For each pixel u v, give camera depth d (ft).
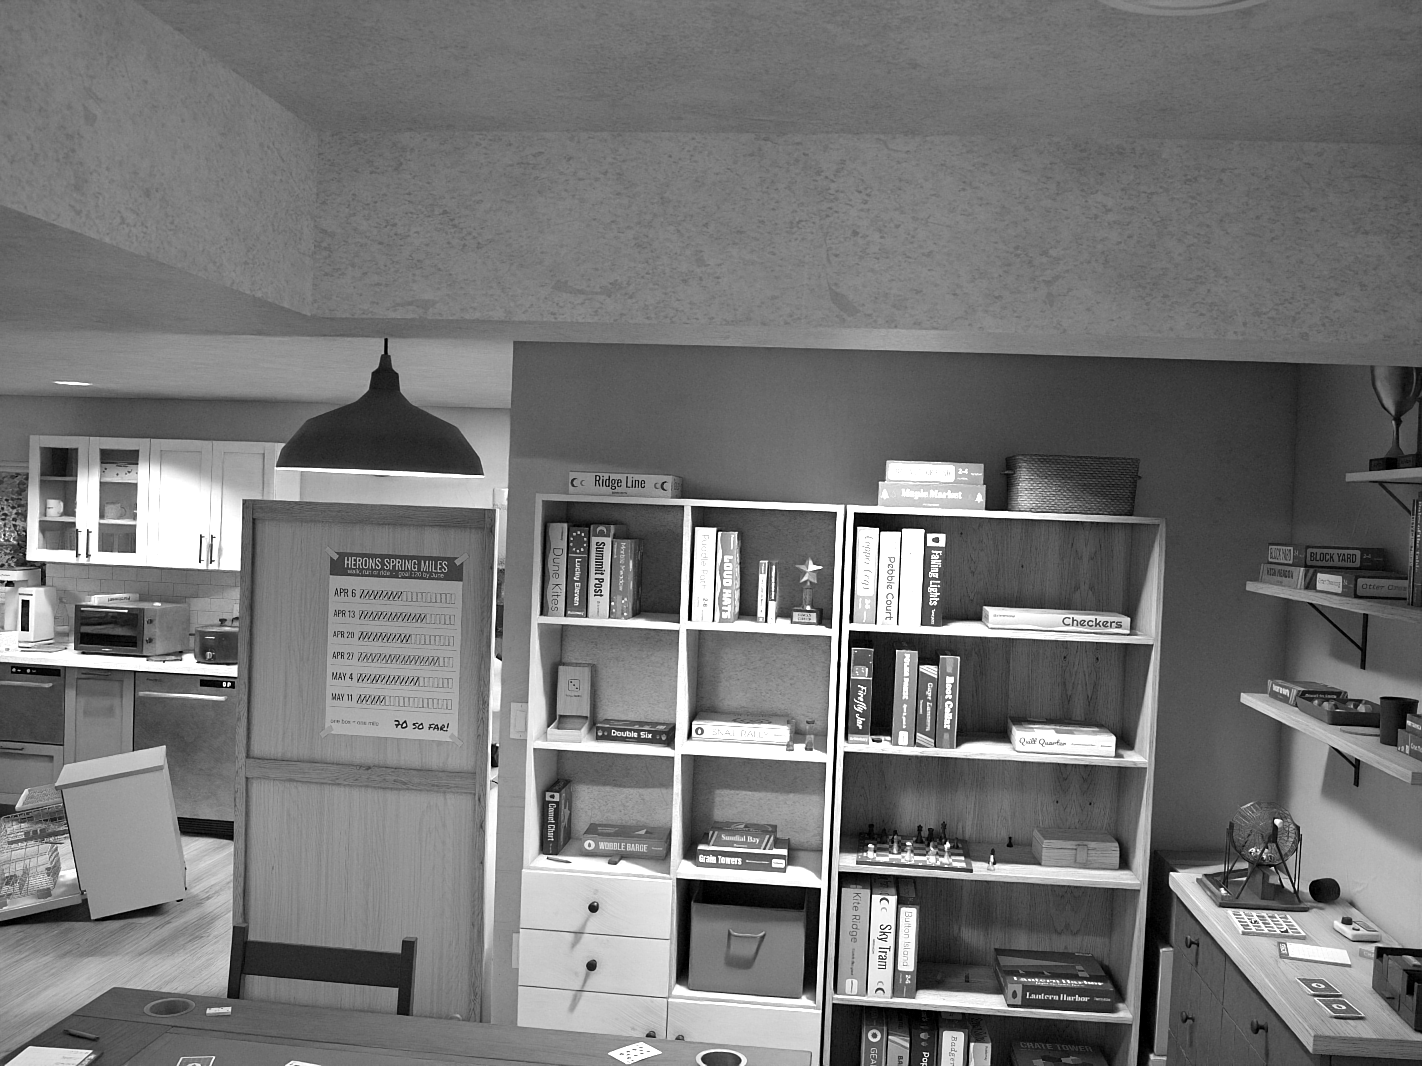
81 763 18.287
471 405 22.624
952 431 12.737
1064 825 12.606
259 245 4.834
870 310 5.077
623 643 13.040
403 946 9.053
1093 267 4.980
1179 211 4.940
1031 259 5.005
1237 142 4.911
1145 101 4.511
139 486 22.665
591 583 12.057
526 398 13.200
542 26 4.037
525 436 13.208
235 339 13.942
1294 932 9.537
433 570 13.809
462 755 13.813
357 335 5.911
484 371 16.510
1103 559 12.522
